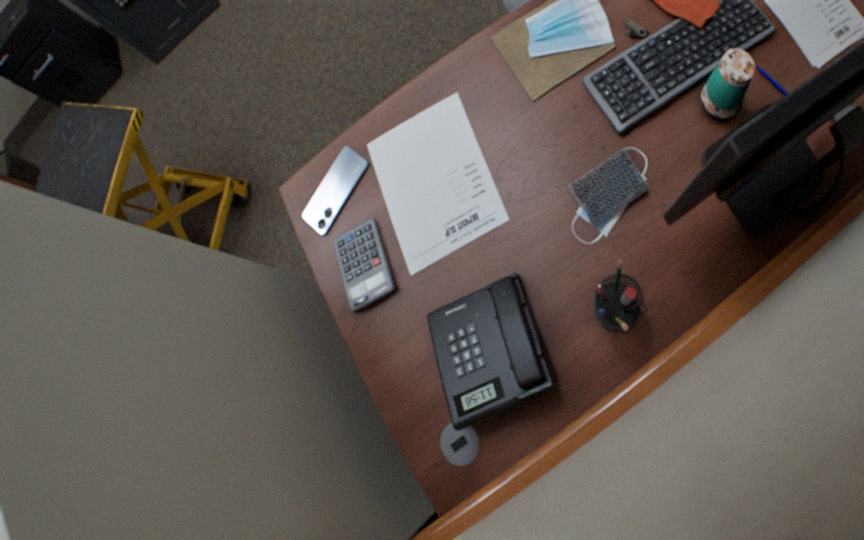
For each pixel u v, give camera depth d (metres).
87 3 1.230
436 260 0.826
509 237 0.834
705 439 0.311
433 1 1.716
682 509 0.235
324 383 0.857
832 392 0.226
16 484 0.233
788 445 0.213
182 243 0.616
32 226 0.344
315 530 0.594
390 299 0.817
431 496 0.773
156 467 0.390
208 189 1.384
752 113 0.871
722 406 0.351
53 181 0.954
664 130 0.863
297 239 1.583
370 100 1.656
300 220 0.835
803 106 0.420
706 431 0.325
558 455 0.622
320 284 0.819
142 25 1.496
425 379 0.800
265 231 1.586
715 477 0.243
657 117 0.867
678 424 0.395
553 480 0.544
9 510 0.218
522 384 0.704
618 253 0.832
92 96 1.621
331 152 0.854
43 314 0.325
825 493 0.156
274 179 1.614
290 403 0.711
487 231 0.834
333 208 0.830
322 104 1.655
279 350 0.760
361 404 0.961
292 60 1.683
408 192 0.842
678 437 0.360
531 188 0.846
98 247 0.436
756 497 0.191
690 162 0.855
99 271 0.424
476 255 0.829
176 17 1.598
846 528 0.130
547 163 0.852
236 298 0.702
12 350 0.276
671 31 0.871
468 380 0.744
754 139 0.413
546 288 0.823
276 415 0.656
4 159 1.373
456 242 0.830
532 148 0.856
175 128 1.646
